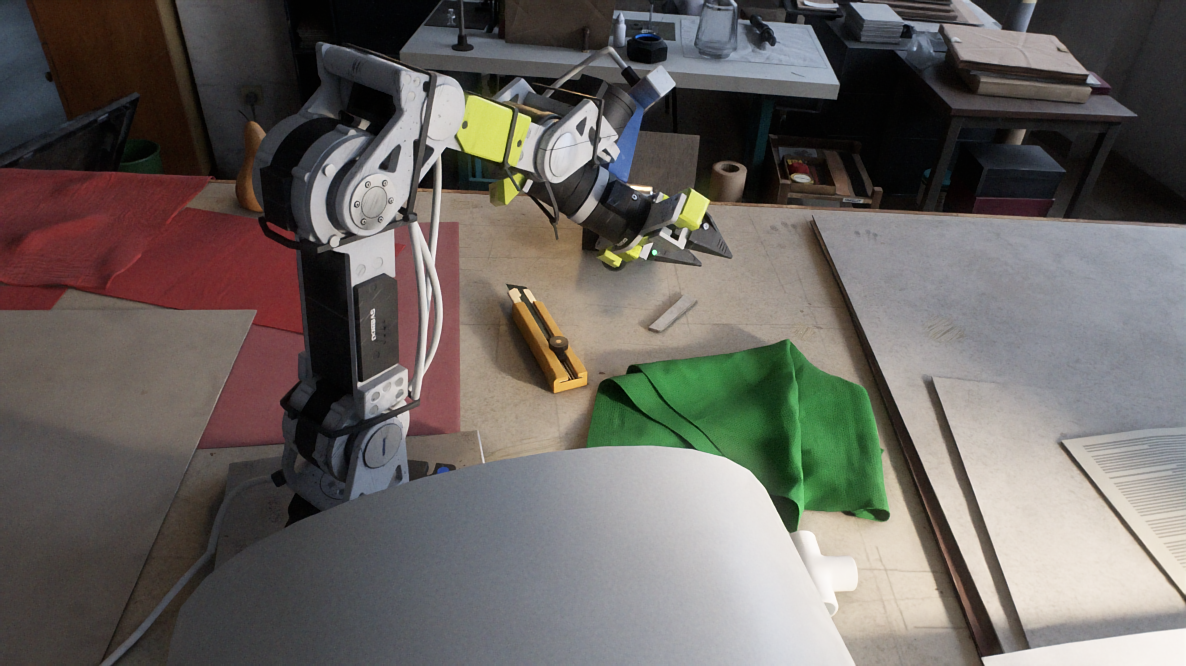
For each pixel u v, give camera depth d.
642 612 0.414
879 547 0.752
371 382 0.588
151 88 2.714
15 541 0.698
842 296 1.080
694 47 2.320
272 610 0.433
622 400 0.890
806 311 1.052
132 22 2.582
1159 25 3.366
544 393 0.896
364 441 0.594
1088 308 1.073
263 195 0.498
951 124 2.111
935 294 1.079
